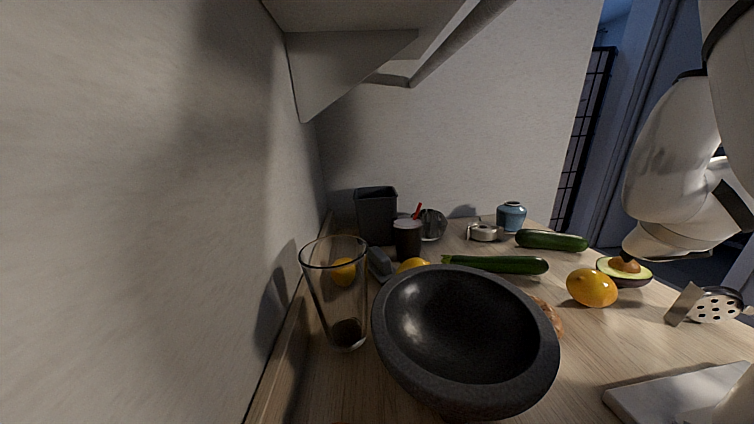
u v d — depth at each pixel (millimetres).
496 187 748
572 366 277
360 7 331
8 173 75
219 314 170
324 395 262
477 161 707
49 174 85
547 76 636
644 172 270
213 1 200
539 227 658
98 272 97
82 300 91
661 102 255
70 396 85
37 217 81
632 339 307
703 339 301
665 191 254
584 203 2195
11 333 72
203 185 166
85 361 90
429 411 241
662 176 252
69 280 88
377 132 643
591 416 229
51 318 82
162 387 121
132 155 116
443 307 324
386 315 272
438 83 613
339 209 716
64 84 92
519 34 590
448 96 628
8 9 78
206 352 154
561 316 350
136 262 113
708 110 220
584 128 2028
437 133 662
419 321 304
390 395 258
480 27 266
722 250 2074
